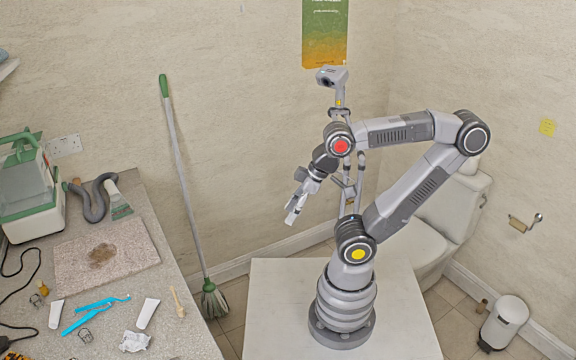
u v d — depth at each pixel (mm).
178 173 1504
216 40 1411
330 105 1915
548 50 1174
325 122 1952
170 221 1696
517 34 1276
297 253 2301
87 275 892
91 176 1369
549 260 1395
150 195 1572
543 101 1264
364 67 1921
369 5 1738
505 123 1477
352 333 903
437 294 1941
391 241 1711
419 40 1792
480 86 1545
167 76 1370
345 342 878
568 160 1223
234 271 2078
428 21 1693
